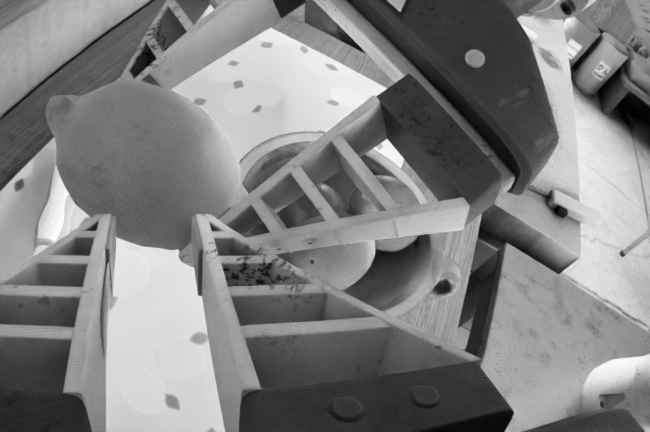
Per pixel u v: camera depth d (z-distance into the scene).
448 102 0.142
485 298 0.613
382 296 0.356
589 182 2.127
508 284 0.597
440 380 0.074
